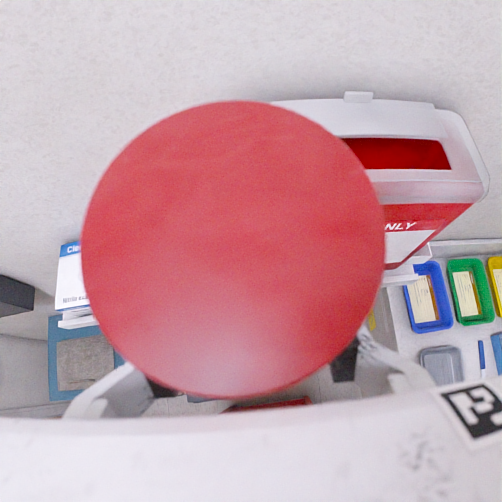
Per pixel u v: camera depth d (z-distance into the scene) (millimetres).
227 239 64
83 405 71
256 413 62
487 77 221
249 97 242
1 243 362
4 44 111
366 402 64
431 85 239
